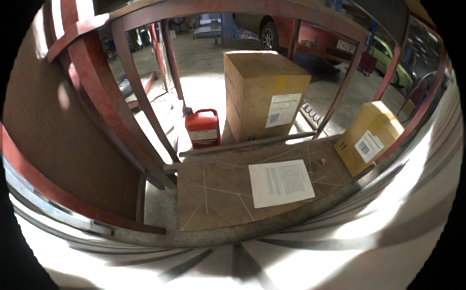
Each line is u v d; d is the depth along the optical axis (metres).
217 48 2.389
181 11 0.218
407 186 0.073
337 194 0.640
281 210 0.405
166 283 0.096
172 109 1.145
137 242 0.469
